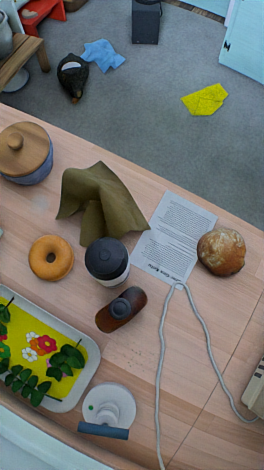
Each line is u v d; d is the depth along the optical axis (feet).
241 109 5.772
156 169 5.531
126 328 2.209
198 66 5.991
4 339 2.189
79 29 6.264
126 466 1.887
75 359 2.074
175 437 2.045
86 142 2.494
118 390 2.027
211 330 2.196
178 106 5.788
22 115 2.561
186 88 5.874
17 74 6.000
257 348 2.162
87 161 2.461
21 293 2.266
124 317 1.543
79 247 2.327
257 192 5.427
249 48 5.048
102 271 1.722
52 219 2.372
